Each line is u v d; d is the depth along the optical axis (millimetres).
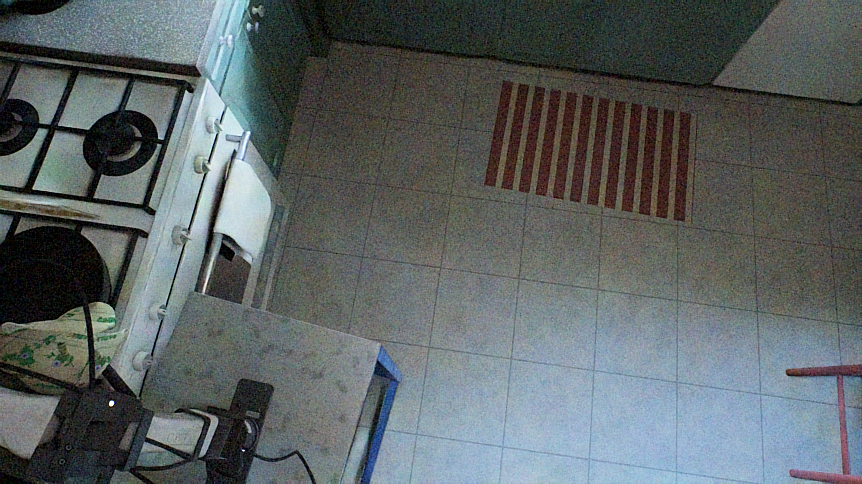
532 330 2031
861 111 2348
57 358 936
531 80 2358
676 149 2271
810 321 2065
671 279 2103
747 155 2272
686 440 1926
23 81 1310
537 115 2305
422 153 2241
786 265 2130
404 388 1958
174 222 1249
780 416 1958
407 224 2146
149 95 1306
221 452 948
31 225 1202
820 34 1906
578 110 2316
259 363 1075
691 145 2278
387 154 2236
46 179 1235
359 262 2095
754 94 2362
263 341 1088
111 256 1185
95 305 1059
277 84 1928
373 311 2039
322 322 2023
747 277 2112
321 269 2084
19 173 1238
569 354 2007
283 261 2090
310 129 2263
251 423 1019
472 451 1899
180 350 1080
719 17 1886
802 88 2190
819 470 1906
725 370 2003
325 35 2287
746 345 2032
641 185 2218
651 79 2373
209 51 1341
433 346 2005
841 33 1889
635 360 2006
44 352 914
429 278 2082
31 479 1012
